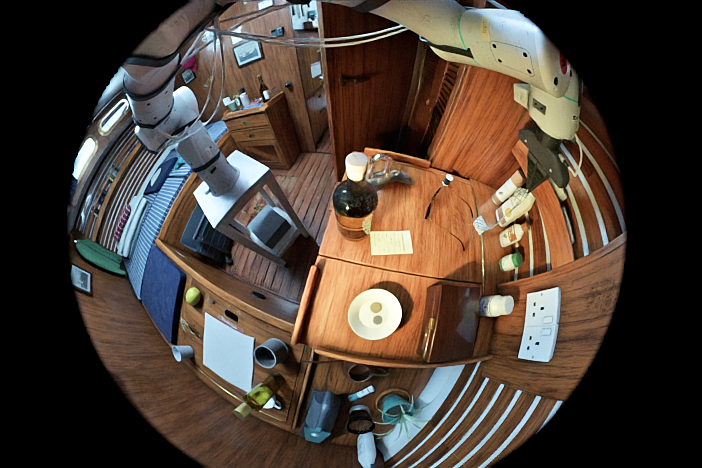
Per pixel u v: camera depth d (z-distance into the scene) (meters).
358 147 0.718
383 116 0.721
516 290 0.224
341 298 0.319
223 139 1.040
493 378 0.151
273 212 0.919
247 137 1.118
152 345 0.223
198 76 0.571
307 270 1.090
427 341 0.237
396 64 0.463
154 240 0.588
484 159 0.364
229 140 1.121
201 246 0.815
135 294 0.384
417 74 0.639
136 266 0.471
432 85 0.416
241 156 0.571
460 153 0.389
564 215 0.115
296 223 0.905
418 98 0.692
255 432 0.169
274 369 0.391
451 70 0.248
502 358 0.167
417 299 0.310
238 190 0.485
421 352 0.238
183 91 0.153
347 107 0.462
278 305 0.702
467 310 0.234
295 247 1.162
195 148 0.292
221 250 0.998
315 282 0.333
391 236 0.372
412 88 0.751
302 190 1.378
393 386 0.361
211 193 0.478
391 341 0.275
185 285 0.504
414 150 0.722
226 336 0.426
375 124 0.709
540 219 0.231
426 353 0.219
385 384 0.367
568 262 0.086
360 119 0.576
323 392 0.339
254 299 0.622
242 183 0.498
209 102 0.926
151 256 0.508
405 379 0.370
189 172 0.825
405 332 0.282
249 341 0.428
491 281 0.309
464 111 0.264
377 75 0.443
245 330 0.449
